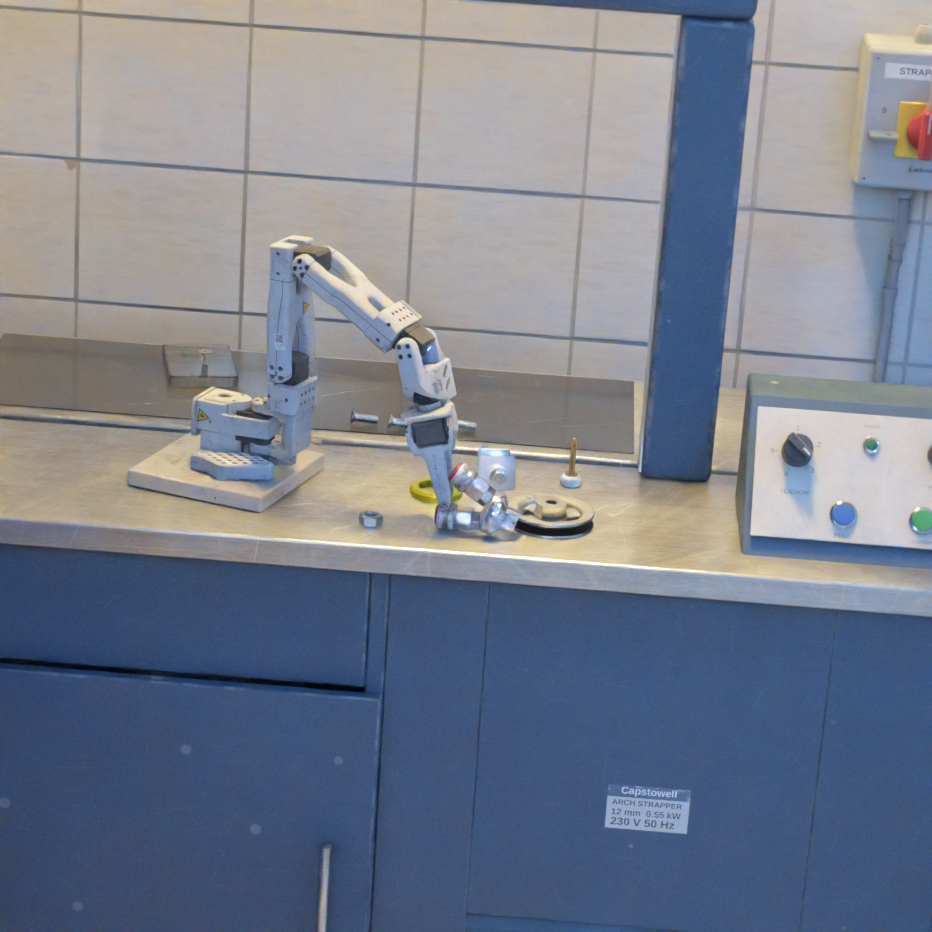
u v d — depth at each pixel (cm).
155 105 323.4
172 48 320.9
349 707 280.5
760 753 281.6
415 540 275.1
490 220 325.8
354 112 322.3
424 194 325.2
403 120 322.3
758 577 271.9
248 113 323.2
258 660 281.3
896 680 278.0
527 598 277.2
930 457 277.5
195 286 330.7
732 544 279.5
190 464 286.2
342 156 324.2
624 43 317.7
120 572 278.8
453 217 326.0
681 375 291.8
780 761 281.8
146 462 286.0
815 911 287.5
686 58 280.2
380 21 318.5
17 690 282.0
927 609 272.0
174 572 278.4
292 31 319.5
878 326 327.6
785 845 285.1
